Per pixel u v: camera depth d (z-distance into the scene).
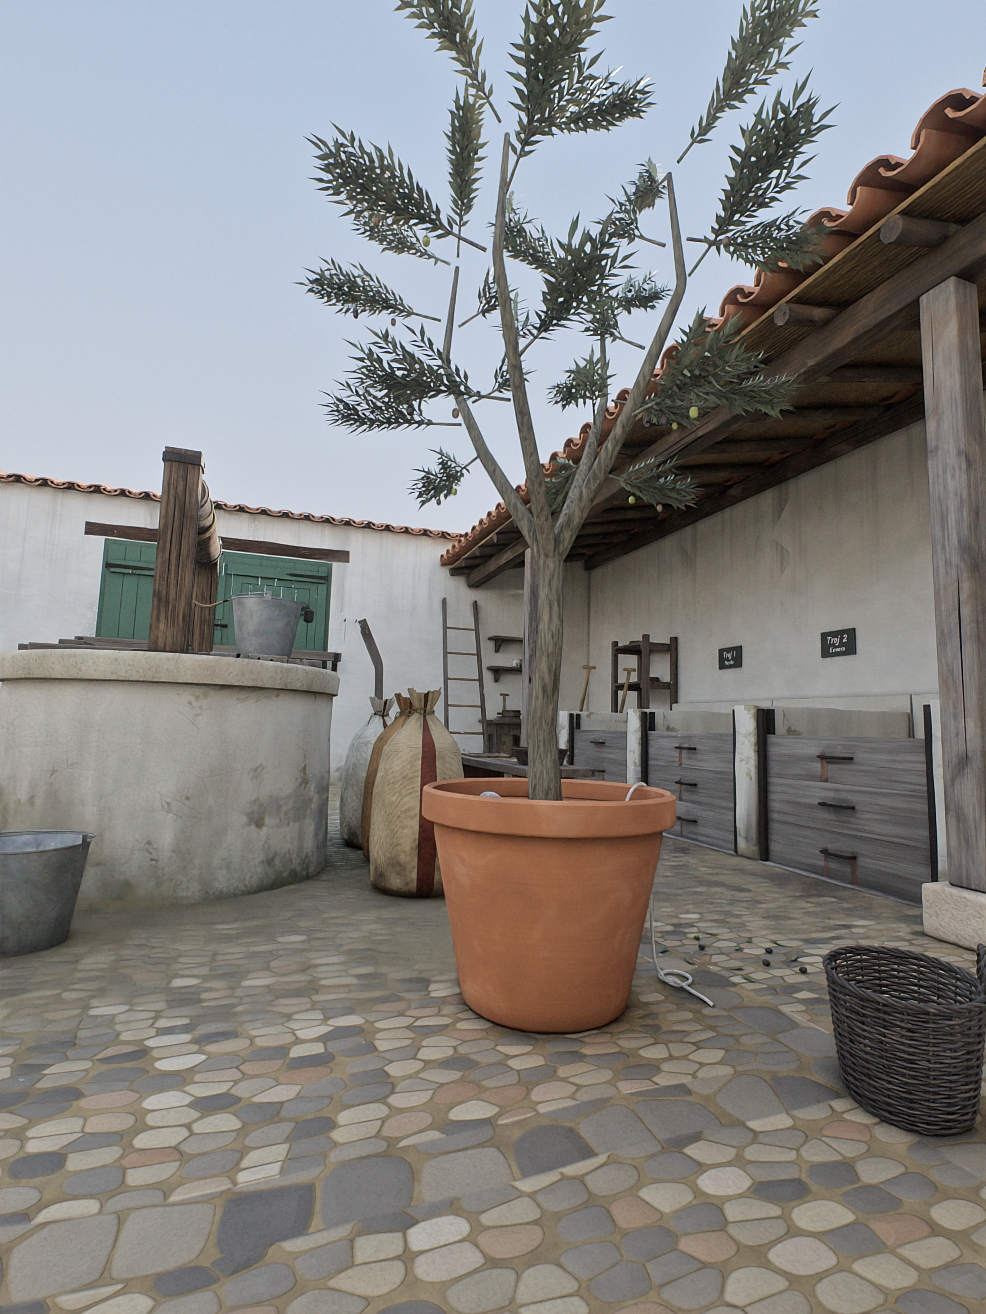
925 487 3.672
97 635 5.668
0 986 1.428
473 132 1.534
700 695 5.434
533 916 1.246
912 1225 0.800
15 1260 0.712
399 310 1.744
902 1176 0.888
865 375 3.222
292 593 6.225
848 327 2.444
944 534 2.044
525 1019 1.270
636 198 1.720
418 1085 1.080
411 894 2.229
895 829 2.462
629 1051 1.214
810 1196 0.845
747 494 4.949
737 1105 1.048
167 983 1.468
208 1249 0.734
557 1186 0.851
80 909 2.007
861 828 2.599
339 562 6.461
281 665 2.360
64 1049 1.166
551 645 1.497
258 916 1.990
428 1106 1.022
